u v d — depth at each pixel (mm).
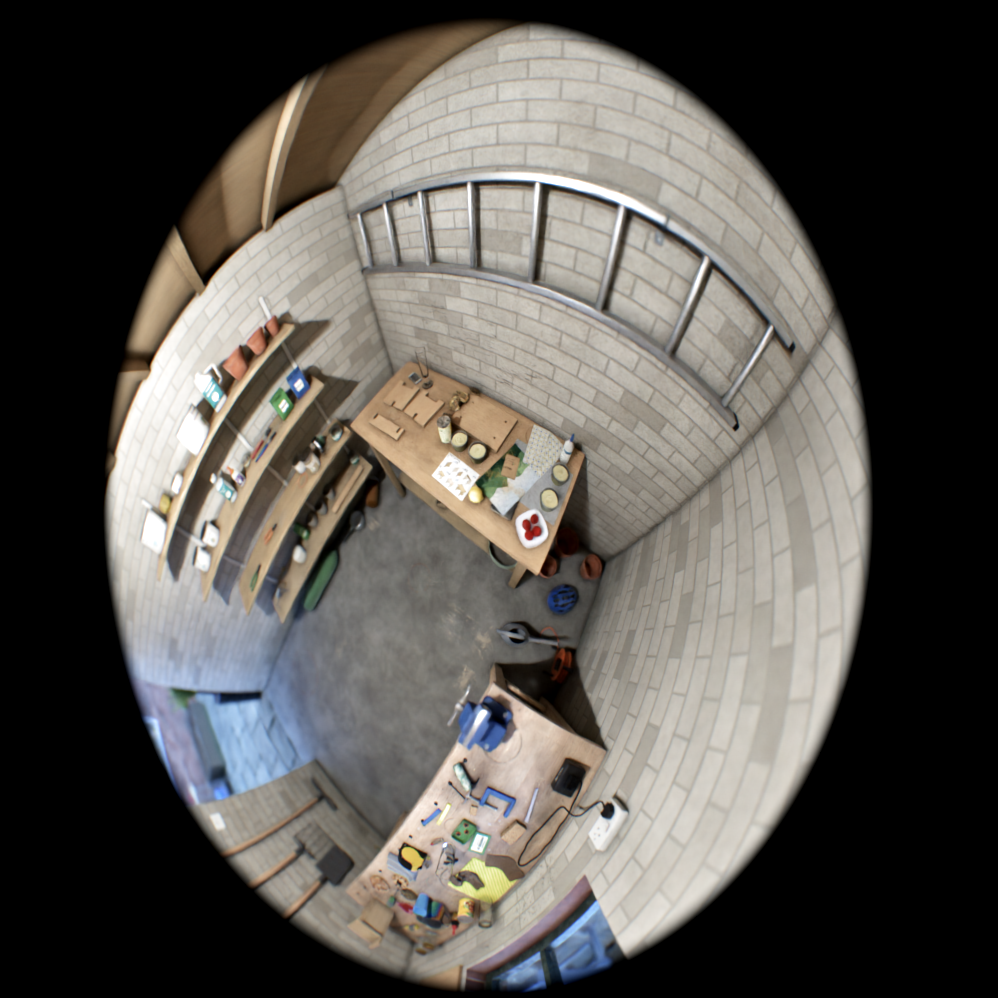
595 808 422
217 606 700
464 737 561
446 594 1700
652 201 242
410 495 2030
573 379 894
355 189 532
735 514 461
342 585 1704
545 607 1650
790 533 191
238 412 667
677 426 676
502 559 1630
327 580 1645
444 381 1363
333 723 1226
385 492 2048
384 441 1188
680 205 192
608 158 217
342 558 1798
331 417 1368
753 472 392
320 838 442
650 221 291
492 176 375
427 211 599
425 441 1175
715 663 344
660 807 225
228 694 729
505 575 1753
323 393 1219
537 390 1067
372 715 1305
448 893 295
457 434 1137
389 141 318
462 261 747
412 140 322
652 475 921
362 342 1325
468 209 508
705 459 646
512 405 1253
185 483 337
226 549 767
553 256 562
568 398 983
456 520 1749
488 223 568
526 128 235
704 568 566
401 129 273
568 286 617
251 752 813
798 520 165
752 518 367
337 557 1729
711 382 463
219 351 418
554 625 1594
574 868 262
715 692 294
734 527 453
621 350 660
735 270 185
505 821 496
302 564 1345
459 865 387
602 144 190
